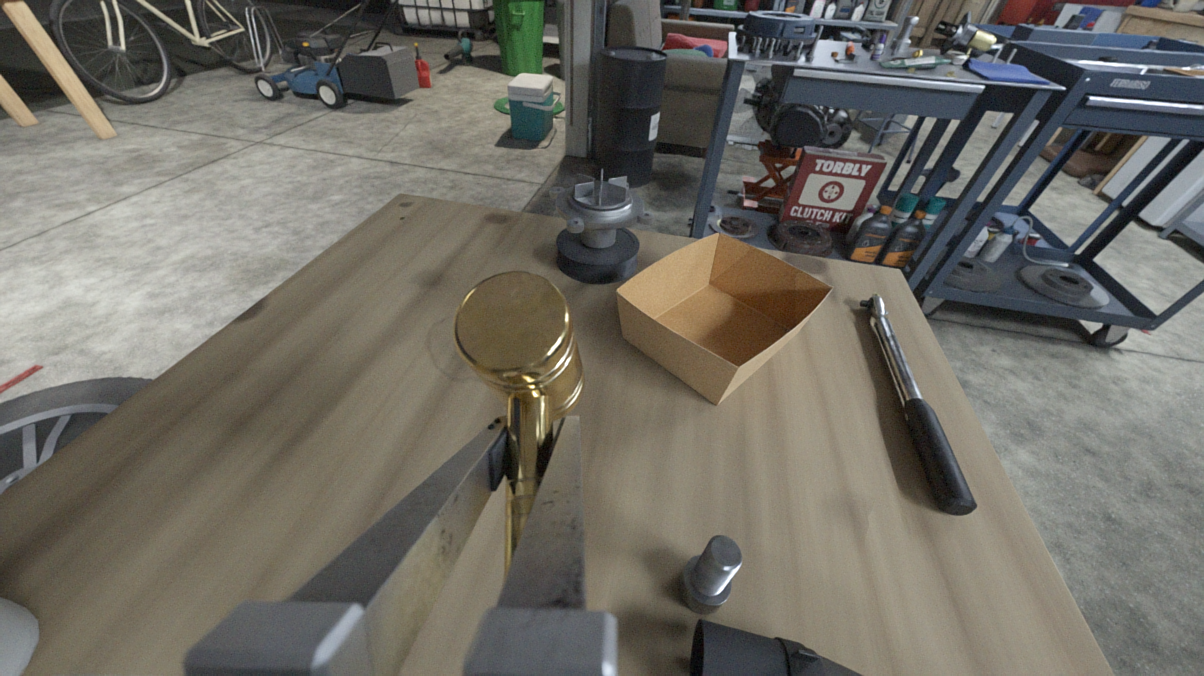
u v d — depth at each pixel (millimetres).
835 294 539
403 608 89
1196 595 1070
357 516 312
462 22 5552
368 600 78
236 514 309
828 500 338
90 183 2325
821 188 1806
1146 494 1264
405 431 365
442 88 3988
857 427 391
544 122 3069
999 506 342
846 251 1797
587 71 2591
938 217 2205
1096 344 1721
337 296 491
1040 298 1720
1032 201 2195
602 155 2550
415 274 528
